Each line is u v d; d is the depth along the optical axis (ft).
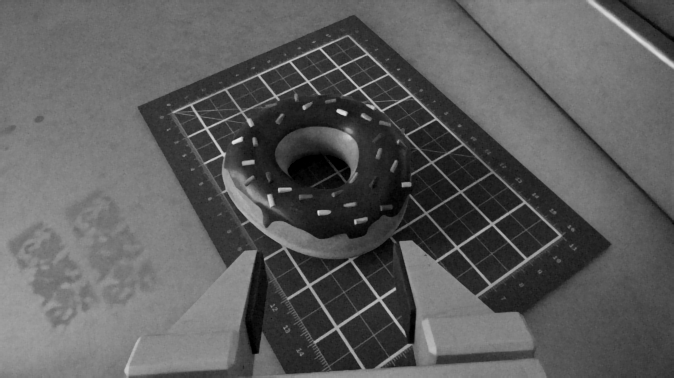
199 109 0.965
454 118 0.937
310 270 0.752
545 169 0.870
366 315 0.708
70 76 1.044
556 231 0.785
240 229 0.799
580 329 0.698
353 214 0.675
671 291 0.730
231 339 0.370
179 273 0.763
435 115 0.943
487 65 1.039
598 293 0.730
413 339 0.443
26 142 0.933
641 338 0.689
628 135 0.820
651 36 0.735
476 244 0.774
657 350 0.679
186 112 0.961
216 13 1.168
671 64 0.704
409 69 1.023
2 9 1.195
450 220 0.801
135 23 1.151
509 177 0.851
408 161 0.729
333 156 0.850
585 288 0.735
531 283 0.732
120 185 0.868
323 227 0.673
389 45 1.085
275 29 1.127
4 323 0.720
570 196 0.835
